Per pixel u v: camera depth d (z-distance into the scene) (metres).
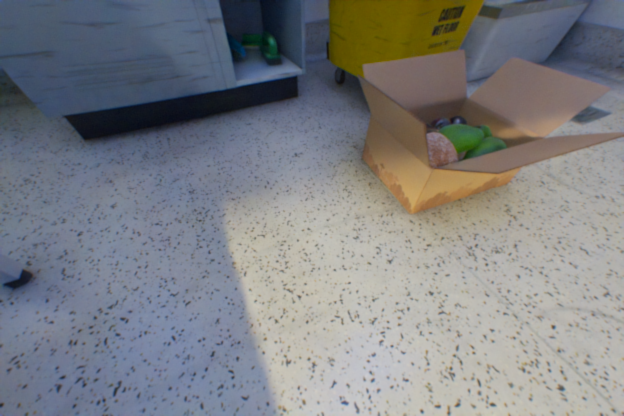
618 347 0.384
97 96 0.644
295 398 0.336
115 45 0.595
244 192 0.607
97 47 0.585
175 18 0.608
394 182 0.584
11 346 0.380
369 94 0.509
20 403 0.335
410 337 0.388
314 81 1.077
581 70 1.147
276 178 0.642
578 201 0.592
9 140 0.745
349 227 0.536
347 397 0.337
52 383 0.349
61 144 0.737
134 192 0.604
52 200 0.584
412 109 0.634
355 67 0.864
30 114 0.851
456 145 0.538
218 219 0.548
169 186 0.620
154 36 0.613
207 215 0.556
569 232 0.530
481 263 0.478
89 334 0.390
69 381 0.350
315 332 0.393
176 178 0.640
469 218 0.555
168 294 0.433
